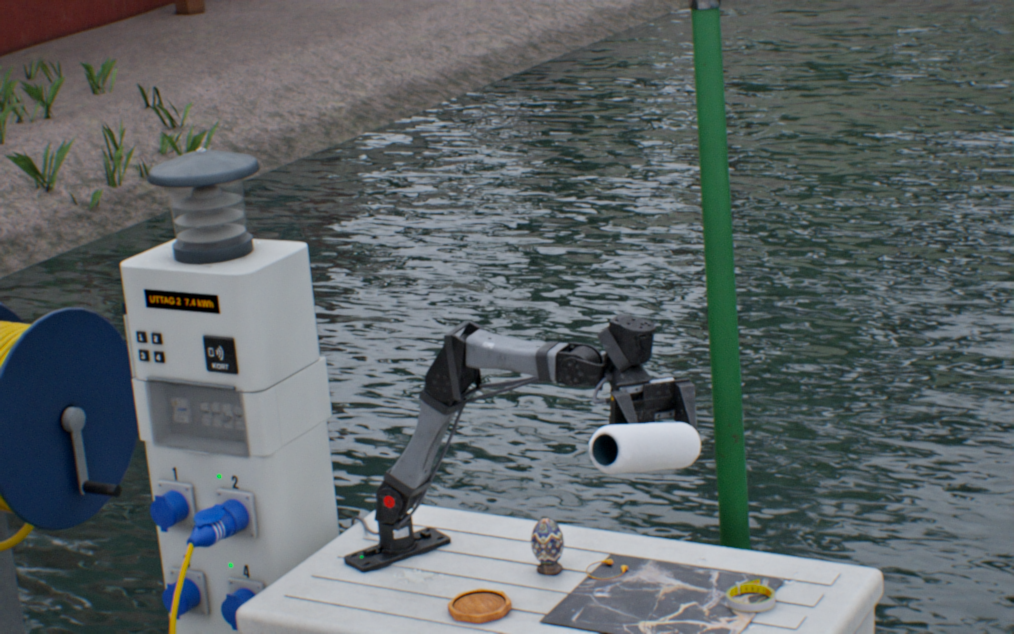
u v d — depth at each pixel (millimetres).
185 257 3454
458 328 3222
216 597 3613
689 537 5866
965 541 5681
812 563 3245
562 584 3235
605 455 2826
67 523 3866
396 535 3376
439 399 3238
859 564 5585
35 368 3751
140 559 6033
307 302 3533
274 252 3487
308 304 3536
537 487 6355
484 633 3086
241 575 3565
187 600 3585
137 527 6290
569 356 3113
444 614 3159
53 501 3824
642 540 3393
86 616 5655
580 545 3385
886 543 5711
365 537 3495
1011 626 5136
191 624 3665
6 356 3683
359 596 3252
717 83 4366
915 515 5893
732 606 3085
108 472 3969
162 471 3585
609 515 6080
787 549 5725
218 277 3383
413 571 3341
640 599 3149
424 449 3291
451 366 3206
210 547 3583
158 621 5583
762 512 6008
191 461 3542
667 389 3023
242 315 3386
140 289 3480
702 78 4364
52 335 3788
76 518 3889
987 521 5808
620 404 2969
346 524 6177
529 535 3445
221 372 3437
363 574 3338
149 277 3461
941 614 5236
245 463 3480
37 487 3780
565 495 6269
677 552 3324
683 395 2998
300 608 3231
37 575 5975
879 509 5959
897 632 5154
